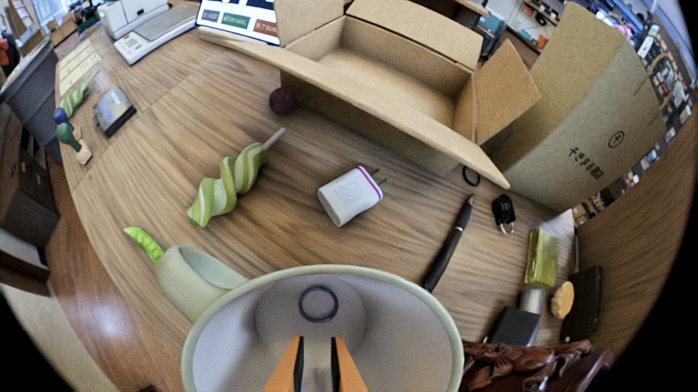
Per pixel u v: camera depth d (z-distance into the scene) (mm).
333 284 141
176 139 206
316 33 276
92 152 161
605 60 66
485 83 222
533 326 71
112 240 113
